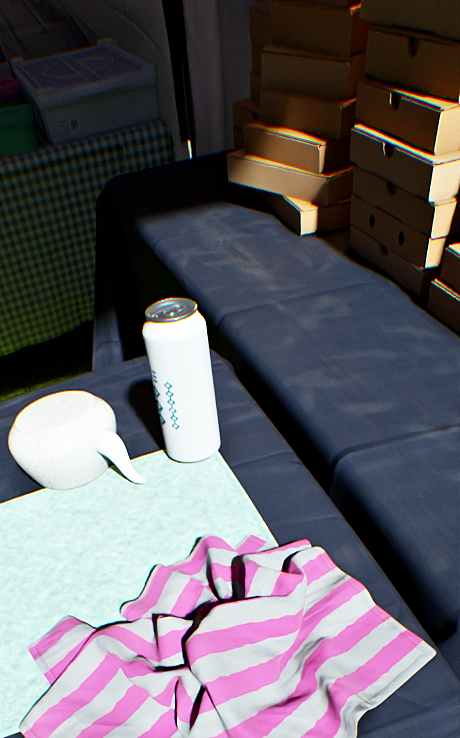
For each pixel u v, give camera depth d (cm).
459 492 60.2
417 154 73.5
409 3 71.8
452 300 76.9
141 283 142.6
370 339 79.3
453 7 66.4
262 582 48.5
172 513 61.5
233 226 110.6
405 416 68.2
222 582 52.1
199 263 100.8
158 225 115.4
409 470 62.7
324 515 59.9
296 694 48.5
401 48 74.1
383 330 80.6
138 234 123.9
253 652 47.1
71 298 199.3
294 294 89.6
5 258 180.5
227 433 69.1
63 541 61.1
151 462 66.7
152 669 46.8
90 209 178.7
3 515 64.6
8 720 49.9
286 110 99.5
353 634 51.4
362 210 90.1
